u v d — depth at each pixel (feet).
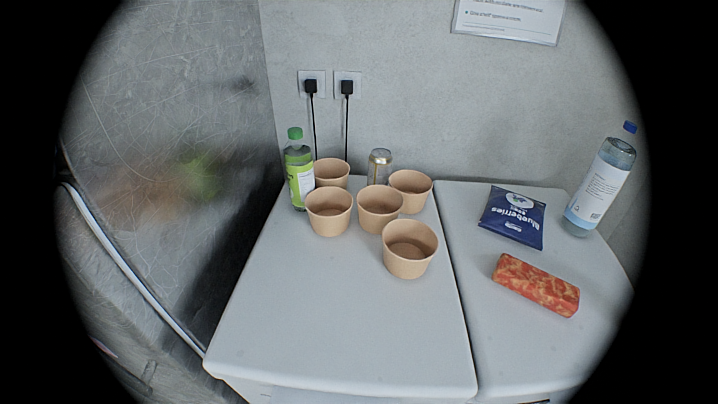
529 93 2.455
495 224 2.034
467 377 1.246
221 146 1.705
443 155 2.973
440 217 2.313
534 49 2.204
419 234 1.871
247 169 2.117
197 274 1.506
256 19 2.011
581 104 2.443
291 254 1.882
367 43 2.337
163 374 1.452
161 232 1.198
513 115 2.611
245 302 1.572
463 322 1.500
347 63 2.460
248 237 2.212
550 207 2.346
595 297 1.569
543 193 2.521
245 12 1.817
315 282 1.703
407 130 2.826
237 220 1.998
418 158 3.023
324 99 2.693
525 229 1.947
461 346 1.378
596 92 2.341
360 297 1.623
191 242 1.442
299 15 2.230
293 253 1.889
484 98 2.540
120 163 0.939
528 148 2.817
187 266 1.409
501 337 1.408
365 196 2.185
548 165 2.918
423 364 1.307
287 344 1.382
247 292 1.628
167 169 1.219
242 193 2.056
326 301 1.597
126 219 0.984
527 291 1.560
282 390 1.255
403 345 1.390
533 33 2.106
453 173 3.107
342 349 1.370
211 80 1.517
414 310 1.557
